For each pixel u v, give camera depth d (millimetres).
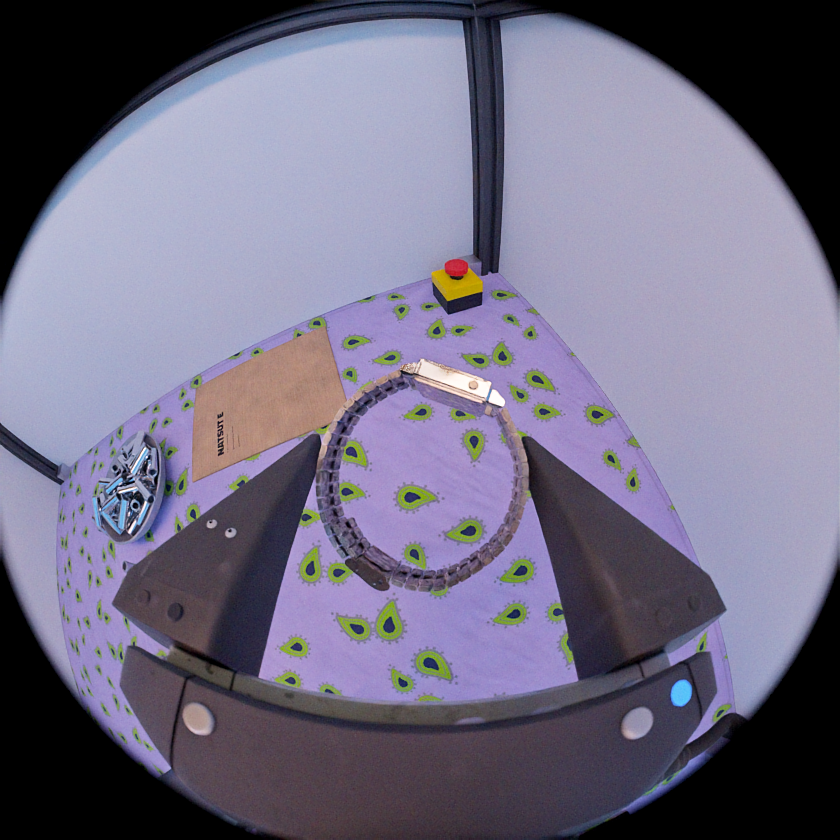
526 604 300
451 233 504
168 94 100
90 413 420
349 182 360
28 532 252
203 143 203
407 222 458
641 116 121
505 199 422
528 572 318
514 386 438
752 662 132
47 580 262
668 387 287
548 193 325
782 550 132
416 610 310
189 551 57
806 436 106
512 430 102
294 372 489
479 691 254
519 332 489
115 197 178
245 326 501
